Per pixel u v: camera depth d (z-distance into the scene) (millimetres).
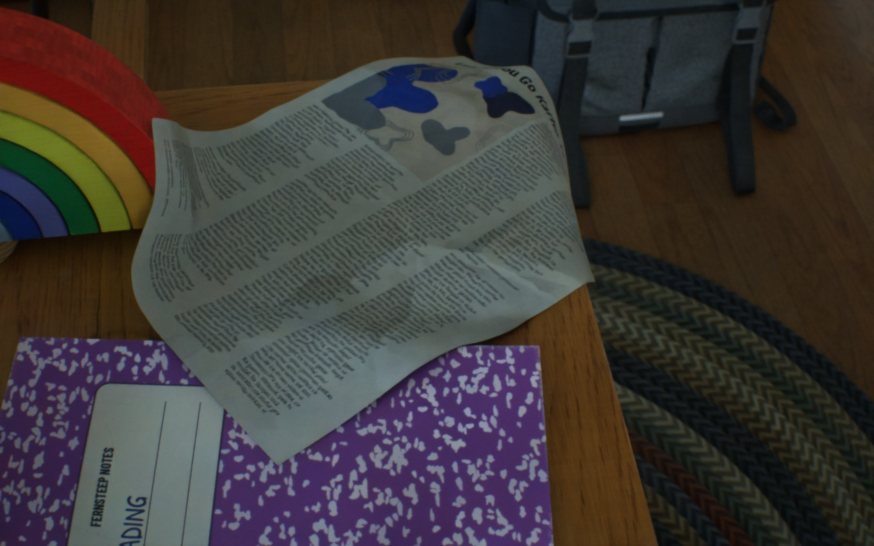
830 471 1464
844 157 1892
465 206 667
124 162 597
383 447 543
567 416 571
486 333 600
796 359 1591
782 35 2121
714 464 1472
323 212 659
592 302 1654
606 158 1867
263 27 2083
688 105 1876
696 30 1764
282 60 2017
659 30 1756
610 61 1771
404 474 533
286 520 515
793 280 1699
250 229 649
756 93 1997
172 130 612
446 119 717
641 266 1703
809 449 1488
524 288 626
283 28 2081
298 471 533
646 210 1790
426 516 519
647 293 1670
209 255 635
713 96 1871
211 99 727
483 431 550
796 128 1937
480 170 687
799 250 1742
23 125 570
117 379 564
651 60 1805
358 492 526
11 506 512
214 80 1977
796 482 1454
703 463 1474
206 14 2109
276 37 2063
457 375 572
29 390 557
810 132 1932
